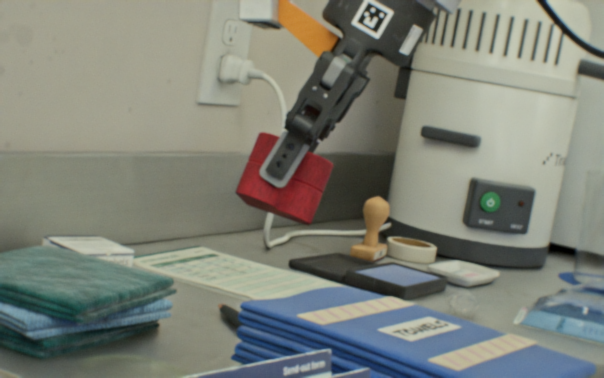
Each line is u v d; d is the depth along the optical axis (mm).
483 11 1398
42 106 1042
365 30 789
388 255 1383
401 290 1133
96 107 1109
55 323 766
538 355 676
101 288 807
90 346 800
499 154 1409
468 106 1410
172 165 1214
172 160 1212
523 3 1390
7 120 1007
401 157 1494
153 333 863
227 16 1263
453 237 1428
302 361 476
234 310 933
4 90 995
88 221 1111
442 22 1437
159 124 1205
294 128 781
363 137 1642
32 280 796
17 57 1000
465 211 1414
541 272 1456
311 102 801
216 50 1259
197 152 1262
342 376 463
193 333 883
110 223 1142
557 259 1590
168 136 1224
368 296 758
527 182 1425
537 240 1460
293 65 1423
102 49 1098
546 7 799
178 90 1221
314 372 483
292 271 1188
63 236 1020
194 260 1139
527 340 705
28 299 766
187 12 1205
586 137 1606
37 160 1029
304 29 820
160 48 1177
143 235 1196
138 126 1174
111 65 1115
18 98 1013
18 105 1015
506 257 1434
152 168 1184
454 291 1231
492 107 1402
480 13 1400
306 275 1157
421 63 1466
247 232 1376
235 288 1043
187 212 1259
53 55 1040
